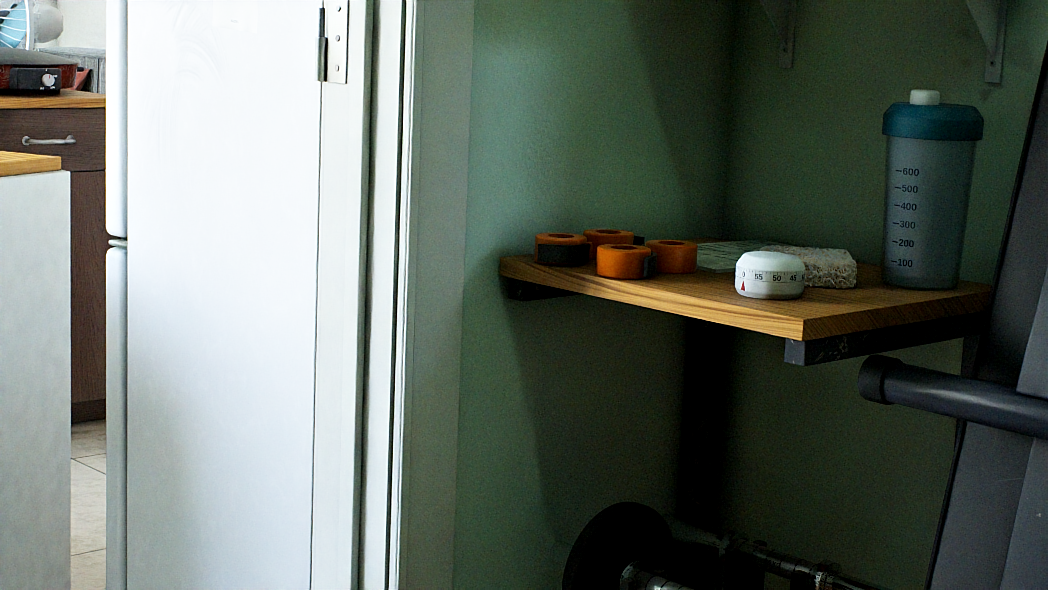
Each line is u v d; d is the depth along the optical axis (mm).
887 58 1827
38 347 2720
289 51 2014
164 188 2250
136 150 2294
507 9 1733
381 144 1682
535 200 1802
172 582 2323
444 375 1735
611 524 1766
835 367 1913
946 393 1490
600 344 1905
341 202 1739
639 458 1981
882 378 1538
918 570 1854
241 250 2127
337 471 1785
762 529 2013
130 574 2407
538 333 1836
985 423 1473
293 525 2094
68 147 3943
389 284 1692
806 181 1921
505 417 1822
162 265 2270
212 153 2157
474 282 1761
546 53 1780
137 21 2264
